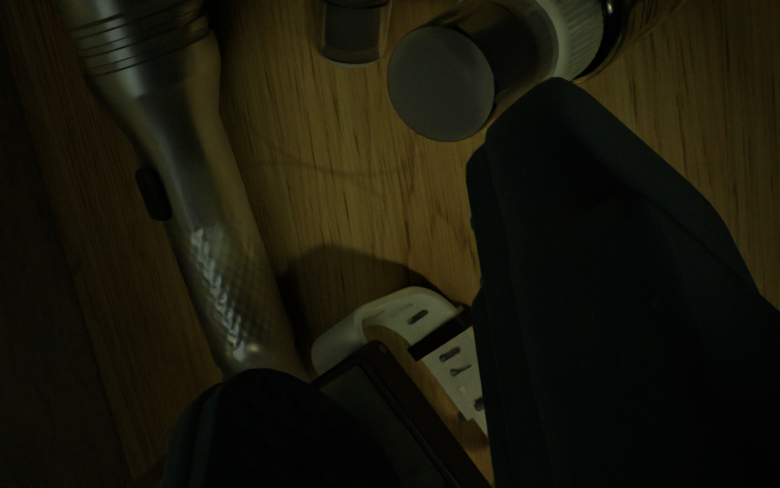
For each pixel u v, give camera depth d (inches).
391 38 11.70
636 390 2.25
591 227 2.70
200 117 12.61
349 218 13.16
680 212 3.38
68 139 15.60
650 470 2.07
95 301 16.91
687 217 3.40
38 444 16.78
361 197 12.91
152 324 16.31
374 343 11.29
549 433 2.41
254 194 13.91
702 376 2.14
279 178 13.54
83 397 17.52
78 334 17.32
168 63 12.03
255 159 13.64
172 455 4.31
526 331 2.68
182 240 13.21
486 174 3.41
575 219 2.81
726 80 9.75
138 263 15.88
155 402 17.13
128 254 15.93
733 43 9.57
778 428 2.26
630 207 2.63
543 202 3.01
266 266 13.64
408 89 6.64
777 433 2.23
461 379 12.78
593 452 2.24
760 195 10.03
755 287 3.48
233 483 4.01
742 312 2.58
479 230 3.25
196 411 4.39
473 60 6.34
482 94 6.40
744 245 10.34
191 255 13.28
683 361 2.19
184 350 16.13
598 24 7.53
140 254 15.77
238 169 13.89
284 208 13.71
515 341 2.76
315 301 14.10
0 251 15.89
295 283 14.17
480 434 13.42
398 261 13.00
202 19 12.31
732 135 9.94
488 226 3.21
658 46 10.00
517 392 2.63
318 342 11.99
